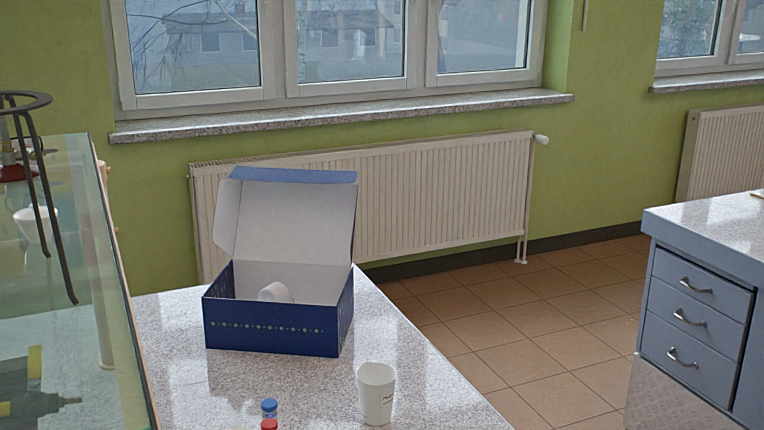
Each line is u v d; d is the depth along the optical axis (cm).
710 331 227.6
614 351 323.5
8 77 283.5
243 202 174.0
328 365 151.2
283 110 350.4
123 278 81.3
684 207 245.7
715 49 462.2
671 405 247.9
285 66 348.4
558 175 414.3
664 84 425.8
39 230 84.1
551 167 410.3
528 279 393.5
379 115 349.6
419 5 368.8
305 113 344.4
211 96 338.1
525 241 408.9
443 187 369.9
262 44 340.1
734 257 212.2
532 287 384.2
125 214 319.7
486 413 135.9
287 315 151.7
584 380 301.6
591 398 289.5
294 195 173.0
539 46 404.1
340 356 154.5
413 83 379.3
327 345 153.0
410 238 371.3
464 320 349.6
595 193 430.5
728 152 448.3
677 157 449.0
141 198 320.3
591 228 438.4
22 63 283.9
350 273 164.2
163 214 326.7
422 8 370.0
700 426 236.9
